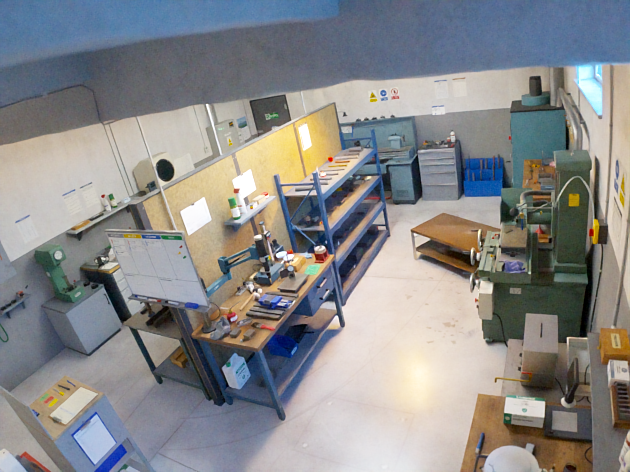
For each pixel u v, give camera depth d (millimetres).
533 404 1944
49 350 4841
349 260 5423
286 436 3225
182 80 1207
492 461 1309
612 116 2224
